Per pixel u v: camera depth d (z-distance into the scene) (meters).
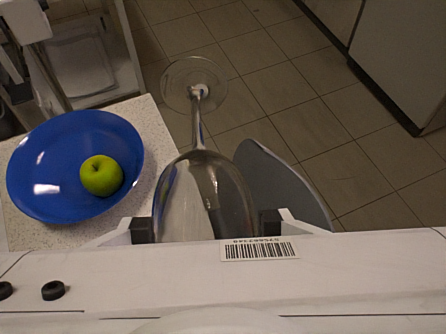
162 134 0.801
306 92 1.875
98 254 0.122
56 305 0.098
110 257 0.120
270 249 0.122
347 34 1.858
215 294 0.100
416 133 1.660
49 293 0.099
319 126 1.758
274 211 0.177
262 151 0.740
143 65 1.987
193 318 0.071
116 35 1.761
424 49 1.439
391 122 1.769
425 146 1.693
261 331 0.069
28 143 0.710
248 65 1.983
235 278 0.107
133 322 0.094
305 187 0.677
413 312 0.094
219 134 1.736
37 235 0.679
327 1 1.908
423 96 1.529
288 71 1.957
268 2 2.279
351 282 0.103
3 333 0.092
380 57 1.675
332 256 0.117
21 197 0.656
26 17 0.829
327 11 1.938
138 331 0.072
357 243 0.124
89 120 0.751
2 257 0.123
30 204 0.659
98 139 0.762
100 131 0.760
